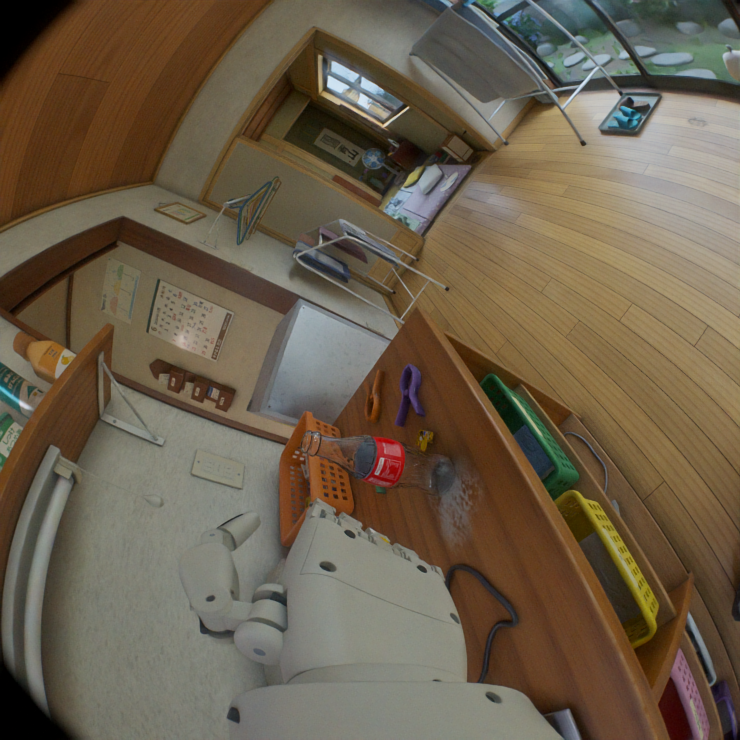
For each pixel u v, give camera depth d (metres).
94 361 0.360
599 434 0.863
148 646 0.212
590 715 0.095
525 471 0.275
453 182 2.362
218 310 1.540
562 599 0.184
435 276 2.143
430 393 0.441
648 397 0.758
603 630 0.142
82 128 0.498
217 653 0.283
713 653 0.204
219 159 1.653
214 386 1.809
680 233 0.751
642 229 0.903
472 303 1.682
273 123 3.439
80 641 0.121
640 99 0.927
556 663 0.152
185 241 1.250
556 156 1.461
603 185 1.116
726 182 0.551
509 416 0.724
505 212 1.716
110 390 0.473
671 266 0.775
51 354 0.309
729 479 0.454
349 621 0.068
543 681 0.148
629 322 0.886
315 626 0.062
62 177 0.572
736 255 0.543
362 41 1.346
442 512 0.333
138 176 1.312
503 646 0.197
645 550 0.533
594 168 1.184
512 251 1.545
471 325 1.622
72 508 0.275
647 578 0.322
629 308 0.898
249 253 1.635
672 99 0.732
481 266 1.733
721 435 0.517
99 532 0.293
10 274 0.332
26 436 0.169
